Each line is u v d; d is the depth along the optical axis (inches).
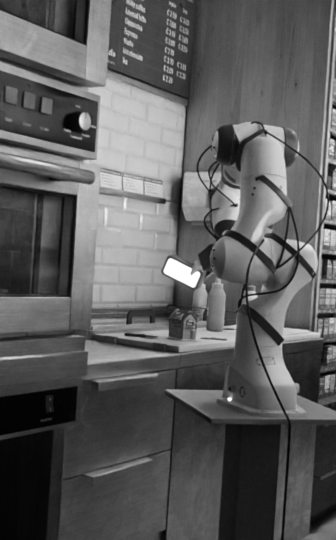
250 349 67.97
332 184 136.02
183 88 129.58
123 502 77.52
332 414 67.07
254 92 124.33
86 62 61.43
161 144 127.06
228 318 126.10
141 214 123.65
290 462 109.25
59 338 61.76
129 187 119.92
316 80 117.96
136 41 118.41
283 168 70.44
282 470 107.27
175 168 130.56
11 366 56.98
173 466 84.60
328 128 117.56
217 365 91.00
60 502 65.29
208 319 105.88
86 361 63.93
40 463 64.83
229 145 73.10
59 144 60.36
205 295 126.90
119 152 118.22
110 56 113.59
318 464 131.31
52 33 58.10
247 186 69.87
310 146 118.26
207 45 129.93
